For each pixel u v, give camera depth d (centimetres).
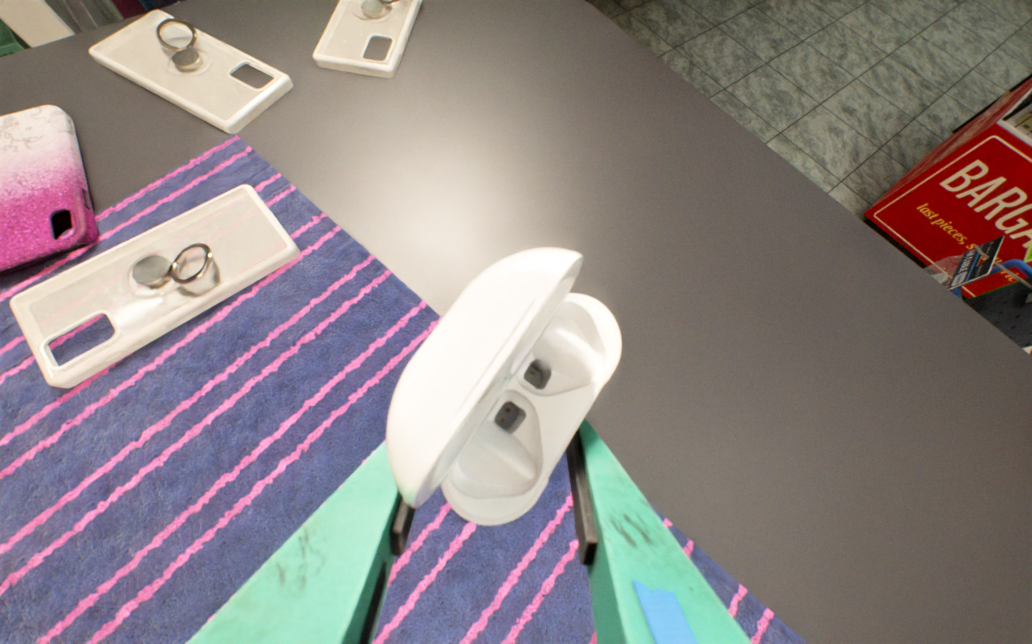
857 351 31.1
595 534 6.7
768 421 28.2
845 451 27.9
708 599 5.5
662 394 28.3
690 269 32.6
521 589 22.6
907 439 28.6
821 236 35.3
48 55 35.2
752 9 207.0
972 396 30.5
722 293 32.0
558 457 7.7
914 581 25.0
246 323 27.1
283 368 26.2
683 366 29.3
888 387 30.1
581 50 42.2
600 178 35.5
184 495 22.9
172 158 32.2
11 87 33.5
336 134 34.7
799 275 33.4
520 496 7.4
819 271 33.8
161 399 24.8
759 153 38.6
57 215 29.4
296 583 5.2
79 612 20.5
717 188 36.4
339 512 6.2
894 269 34.6
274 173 32.1
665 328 30.3
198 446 24.0
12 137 30.2
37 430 23.5
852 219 36.4
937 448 28.6
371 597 5.7
